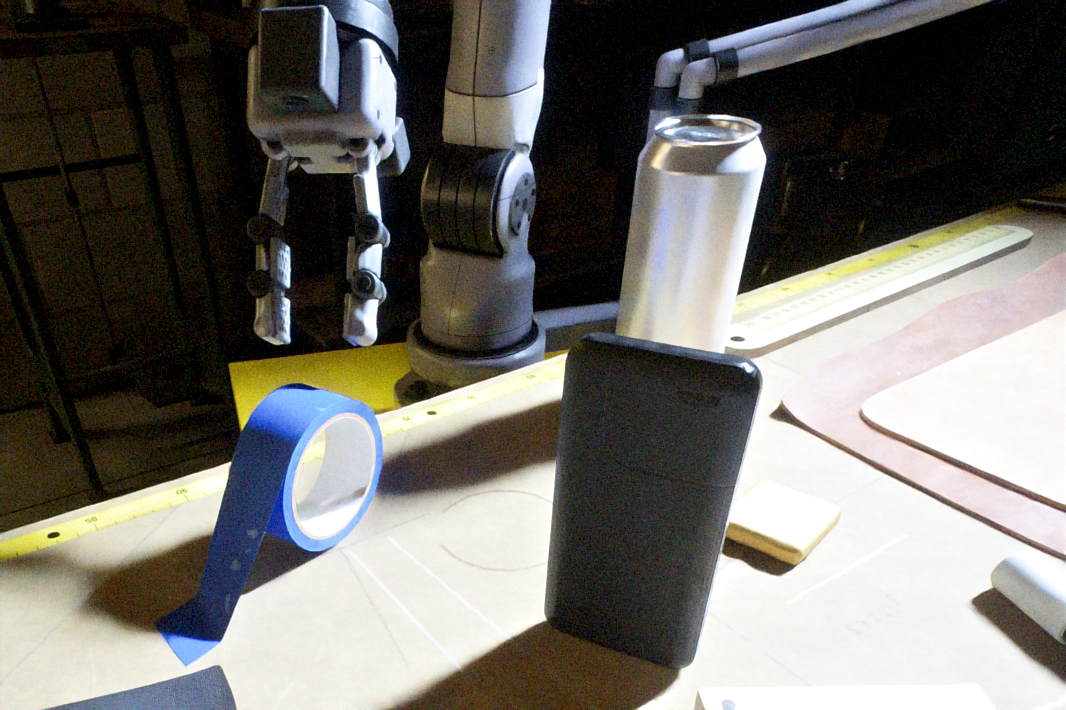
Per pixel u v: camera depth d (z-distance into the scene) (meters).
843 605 0.415
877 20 0.678
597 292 2.973
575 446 0.338
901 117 3.530
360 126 0.413
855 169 2.073
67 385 1.893
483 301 0.701
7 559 0.455
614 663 0.388
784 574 0.433
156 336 2.518
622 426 0.324
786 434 0.536
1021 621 0.404
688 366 0.302
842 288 0.684
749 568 0.437
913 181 3.577
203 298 2.005
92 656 0.399
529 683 0.379
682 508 0.331
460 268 0.706
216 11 2.062
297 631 0.408
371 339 0.438
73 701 0.378
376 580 0.436
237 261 2.531
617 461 0.333
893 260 0.745
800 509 0.455
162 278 2.443
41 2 1.594
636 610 0.370
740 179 0.467
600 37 2.071
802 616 0.409
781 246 2.285
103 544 0.464
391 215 2.721
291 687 0.380
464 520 0.475
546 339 0.795
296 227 2.574
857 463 0.509
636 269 0.511
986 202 3.506
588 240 2.687
